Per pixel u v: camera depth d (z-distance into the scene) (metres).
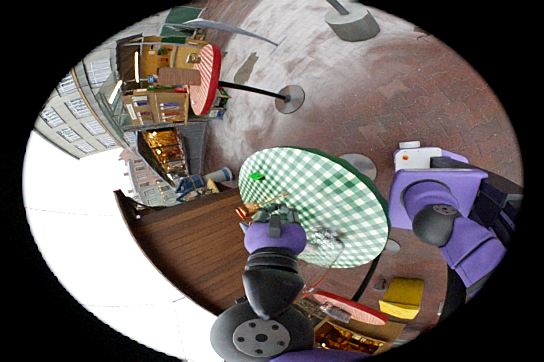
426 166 0.481
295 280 0.072
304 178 0.311
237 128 2.278
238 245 1.493
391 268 0.980
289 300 0.051
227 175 3.292
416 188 0.227
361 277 1.412
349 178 0.224
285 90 1.144
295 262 0.106
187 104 1.546
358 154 0.979
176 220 1.227
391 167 0.818
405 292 0.574
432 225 0.119
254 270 0.083
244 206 0.540
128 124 1.359
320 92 0.927
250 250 0.133
